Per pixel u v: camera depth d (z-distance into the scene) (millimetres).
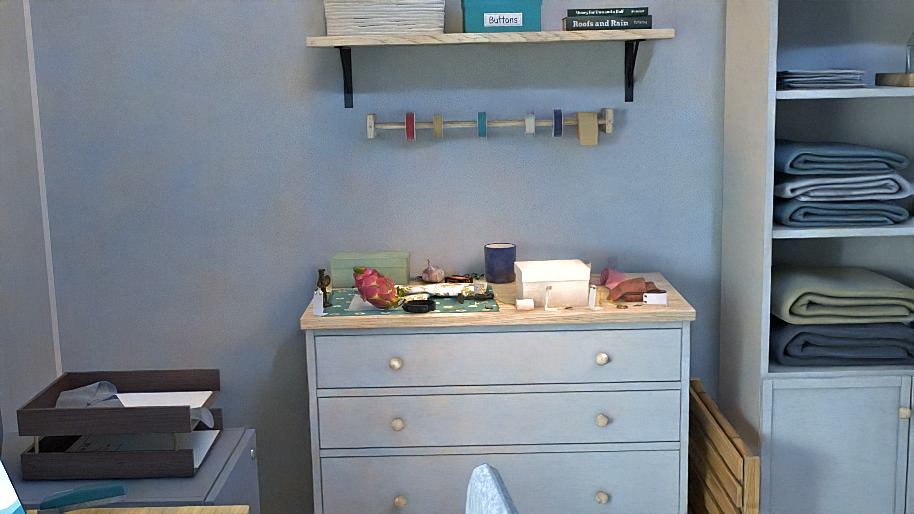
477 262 2911
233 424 2991
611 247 2903
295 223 2894
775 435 2544
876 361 2565
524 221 2892
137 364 2962
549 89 2831
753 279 2574
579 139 2854
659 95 2833
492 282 2789
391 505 2541
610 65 2820
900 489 2559
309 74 2826
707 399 2707
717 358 2956
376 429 2509
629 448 2516
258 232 2898
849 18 2772
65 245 2905
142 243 2904
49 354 2880
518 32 2572
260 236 2900
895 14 2770
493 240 2901
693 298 2927
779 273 2729
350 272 2774
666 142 2854
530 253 2906
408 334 2471
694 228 2894
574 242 2901
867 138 2825
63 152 2862
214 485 2028
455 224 2893
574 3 2793
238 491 2159
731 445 2381
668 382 2488
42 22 2804
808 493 2569
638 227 2894
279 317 2938
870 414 2535
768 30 2403
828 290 2543
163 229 2897
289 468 3013
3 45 2633
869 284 2626
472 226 2894
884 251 2876
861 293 2543
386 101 2838
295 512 3035
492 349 2475
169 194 2881
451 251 2906
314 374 2487
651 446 2515
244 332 2946
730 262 2793
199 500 1951
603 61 2819
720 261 2909
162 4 2796
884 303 2561
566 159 2863
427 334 2470
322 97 2836
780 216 2531
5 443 2276
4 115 2630
